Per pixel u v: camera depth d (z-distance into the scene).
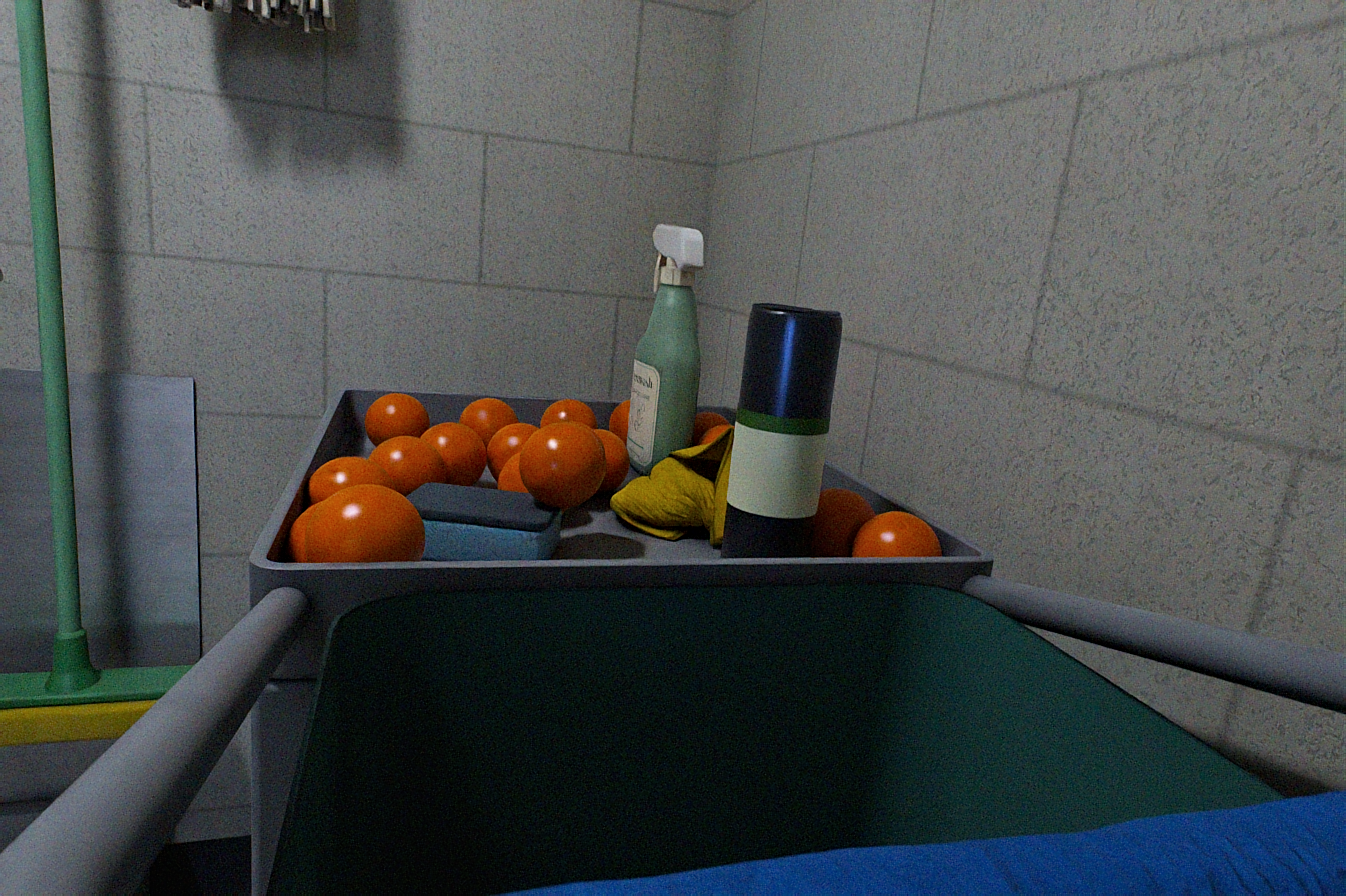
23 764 1.178
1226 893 0.144
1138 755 0.398
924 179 0.734
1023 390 0.607
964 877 0.137
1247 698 0.442
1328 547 0.405
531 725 0.474
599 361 1.273
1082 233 0.559
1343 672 0.332
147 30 1.021
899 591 0.523
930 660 0.531
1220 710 0.456
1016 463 0.612
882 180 0.801
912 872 0.136
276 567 0.429
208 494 1.165
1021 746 0.472
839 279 0.876
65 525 1.023
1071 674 0.439
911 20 0.762
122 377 1.096
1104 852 0.148
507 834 0.487
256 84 1.064
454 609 0.445
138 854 0.166
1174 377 0.488
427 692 0.452
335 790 0.409
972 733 0.513
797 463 0.570
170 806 0.188
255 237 1.105
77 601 1.052
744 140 1.146
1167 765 0.383
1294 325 0.424
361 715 0.430
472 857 0.484
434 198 1.154
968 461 0.664
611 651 0.477
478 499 0.623
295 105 1.082
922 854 0.141
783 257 1.012
